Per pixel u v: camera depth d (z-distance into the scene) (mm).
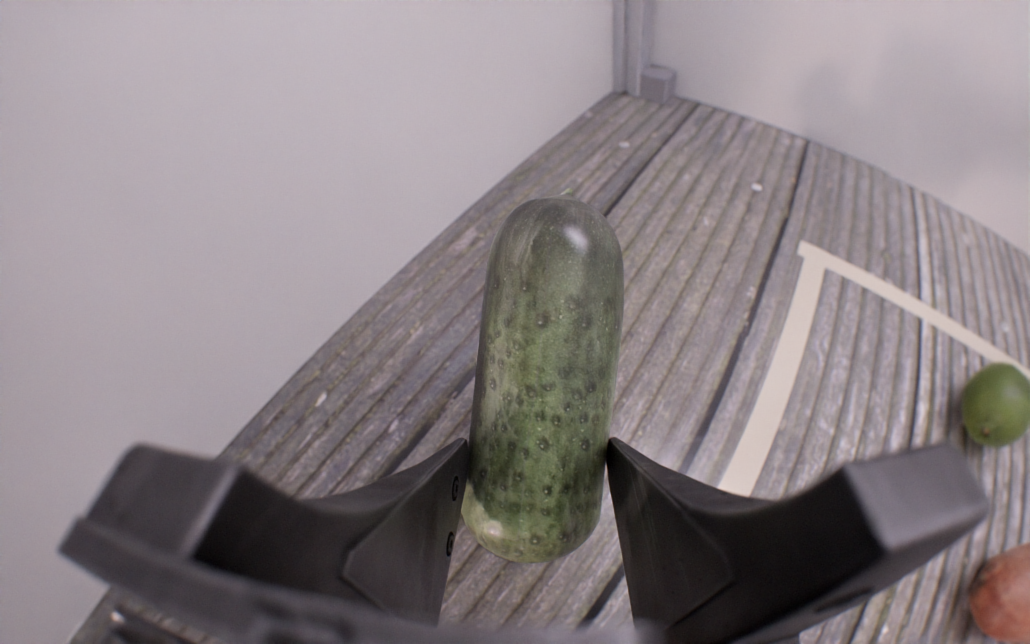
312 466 252
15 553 125
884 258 290
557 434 125
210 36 146
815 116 386
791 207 342
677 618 64
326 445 261
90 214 137
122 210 150
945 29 207
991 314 232
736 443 226
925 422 201
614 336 135
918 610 133
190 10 130
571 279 126
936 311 248
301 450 260
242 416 270
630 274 316
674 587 67
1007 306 232
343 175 258
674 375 260
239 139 188
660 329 283
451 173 346
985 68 197
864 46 287
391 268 341
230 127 180
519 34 322
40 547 142
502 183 407
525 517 122
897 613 138
